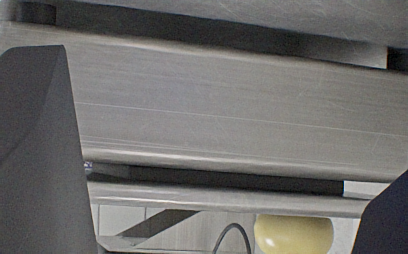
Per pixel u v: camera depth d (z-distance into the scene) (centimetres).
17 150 12.7
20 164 12.9
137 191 47.2
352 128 51.0
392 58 54.8
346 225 99.9
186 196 48.1
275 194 50.0
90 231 18.3
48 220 14.3
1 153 12.5
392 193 11.8
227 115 48.4
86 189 17.8
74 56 45.6
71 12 49.3
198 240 128.9
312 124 50.2
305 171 50.2
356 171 51.3
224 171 49.2
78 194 16.8
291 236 59.3
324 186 56.6
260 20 47.0
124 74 46.5
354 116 51.1
